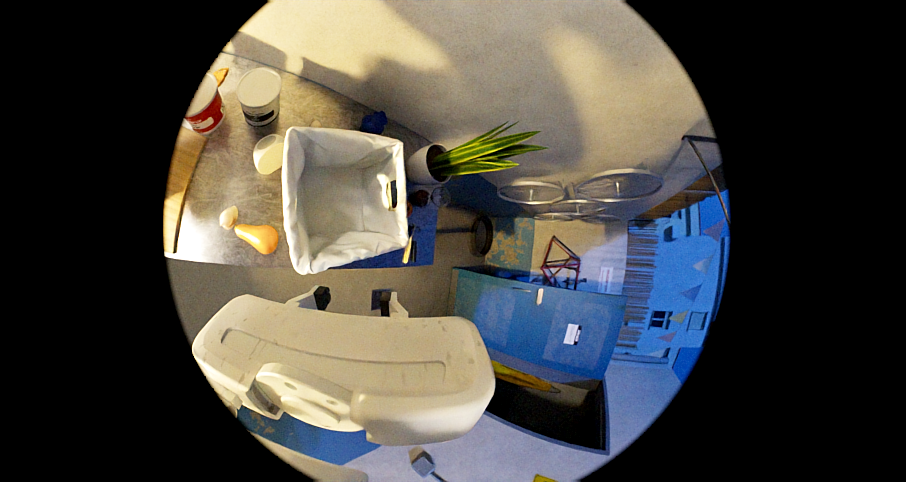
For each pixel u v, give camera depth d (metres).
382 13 0.181
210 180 0.165
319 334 0.075
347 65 0.309
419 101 0.481
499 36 0.230
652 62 0.115
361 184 0.478
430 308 1.992
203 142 0.126
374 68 0.335
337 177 0.431
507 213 2.457
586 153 0.593
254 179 0.261
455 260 2.348
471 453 0.487
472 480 0.305
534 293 1.559
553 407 1.277
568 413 1.124
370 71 0.344
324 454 0.295
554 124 0.484
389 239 0.396
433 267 2.016
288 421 0.379
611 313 1.029
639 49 0.112
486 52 0.279
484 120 0.551
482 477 0.319
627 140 0.405
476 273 2.035
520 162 0.836
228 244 0.213
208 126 0.122
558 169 0.818
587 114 0.382
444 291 2.190
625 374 0.806
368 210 0.482
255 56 0.161
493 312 1.803
